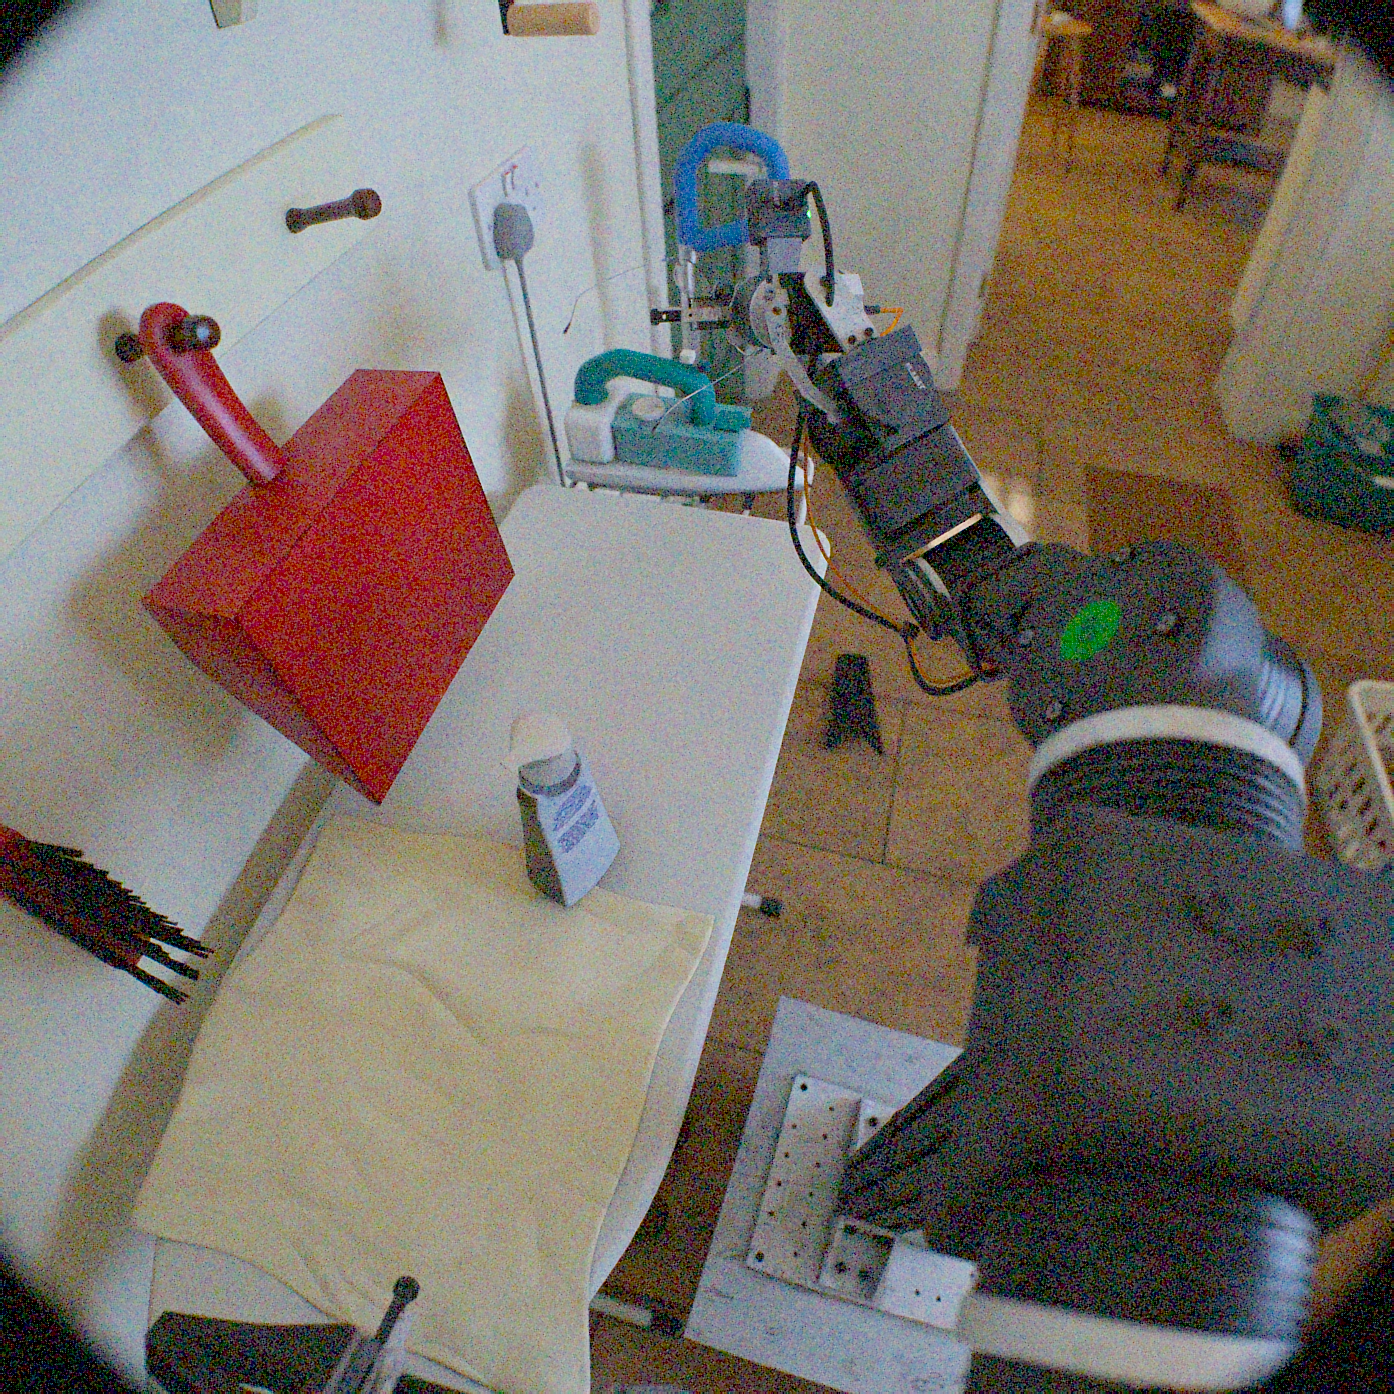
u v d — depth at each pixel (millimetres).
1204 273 3031
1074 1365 165
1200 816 247
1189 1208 180
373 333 666
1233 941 201
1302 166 2250
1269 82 3939
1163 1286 169
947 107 1907
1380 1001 187
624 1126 493
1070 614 343
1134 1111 180
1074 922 210
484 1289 437
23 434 374
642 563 814
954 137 1958
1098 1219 188
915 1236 698
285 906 595
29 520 388
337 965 565
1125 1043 187
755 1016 1362
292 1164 481
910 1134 490
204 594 405
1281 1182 176
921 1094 492
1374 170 1648
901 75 1880
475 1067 519
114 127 391
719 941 569
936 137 1971
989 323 2776
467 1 668
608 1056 521
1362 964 193
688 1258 1136
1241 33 2761
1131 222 3345
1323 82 2060
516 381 933
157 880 545
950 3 1721
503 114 776
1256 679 281
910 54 1836
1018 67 1786
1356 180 1686
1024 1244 197
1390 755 1519
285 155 499
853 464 572
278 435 585
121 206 413
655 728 686
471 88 712
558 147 904
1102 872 216
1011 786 1620
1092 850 221
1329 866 213
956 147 1976
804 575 794
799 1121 836
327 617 459
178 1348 269
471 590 608
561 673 728
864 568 2034
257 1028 537
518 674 729
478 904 592
